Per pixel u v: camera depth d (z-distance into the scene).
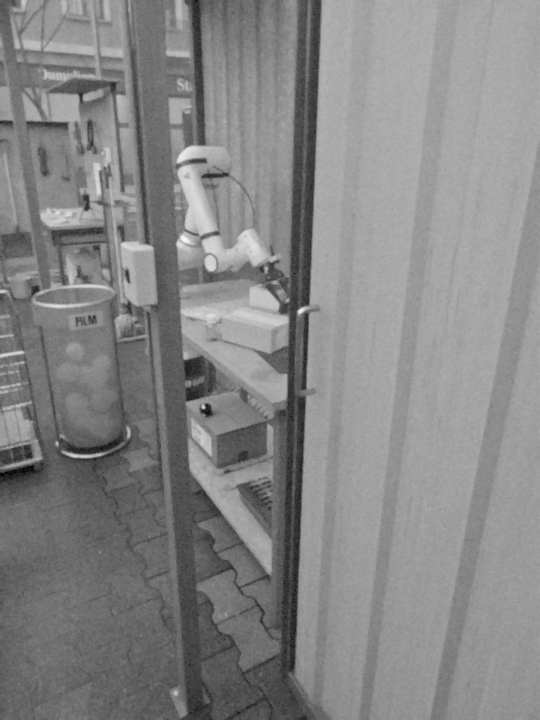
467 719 0.883
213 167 2.044
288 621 1.428
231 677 1.565
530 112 0.586
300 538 1.326
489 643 0.807
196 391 2.866
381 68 0.801
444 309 0.772
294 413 1.188
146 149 0.906
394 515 0.966
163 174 0.934
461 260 0.708
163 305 1.018
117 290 4.222
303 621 1.369
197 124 2.763
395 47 0.747
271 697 1.509
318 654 1.335
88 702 1.490
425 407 0.844
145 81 0.869
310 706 1.402
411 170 0.760
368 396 0.947
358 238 0.921
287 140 2.136
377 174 0.850
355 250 0.935
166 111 0.902
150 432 2.899
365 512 1.021
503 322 0.665
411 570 0.928
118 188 4.306
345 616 1.164
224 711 1.470
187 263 2.286
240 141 2.494
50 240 4.276
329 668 1.317
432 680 0.923
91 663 1.603
